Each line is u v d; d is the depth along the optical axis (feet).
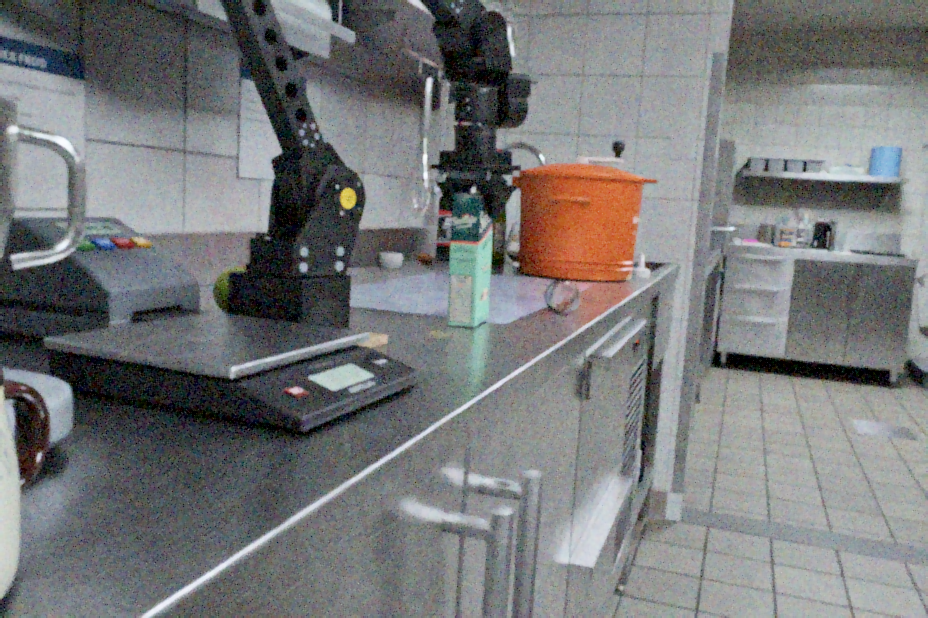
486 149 3.389
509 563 2.164
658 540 8.486
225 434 1.740
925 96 18.407
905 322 16.909
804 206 19.431
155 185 3.891
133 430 1.727
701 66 8.498
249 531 1.258
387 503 1.676
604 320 4.158
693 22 8.481
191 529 1.252
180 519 1.287
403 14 4.619
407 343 2.961
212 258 4.269
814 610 7.173
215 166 4.310
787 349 17.691
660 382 8.727
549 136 9.075
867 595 7.530
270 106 2.611
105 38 3.508
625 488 5.514
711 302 14.855
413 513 1.985
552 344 3.141
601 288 5.494
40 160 3.236
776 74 19.338
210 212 4.308
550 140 9.076
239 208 4.549
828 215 19.286
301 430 1.750
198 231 4.157
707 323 14.657
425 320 3.546
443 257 6.980
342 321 2.809
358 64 5.717
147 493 1.385
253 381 1.832
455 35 3.258
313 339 2.184
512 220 9.305
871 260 16.986
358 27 4.600
